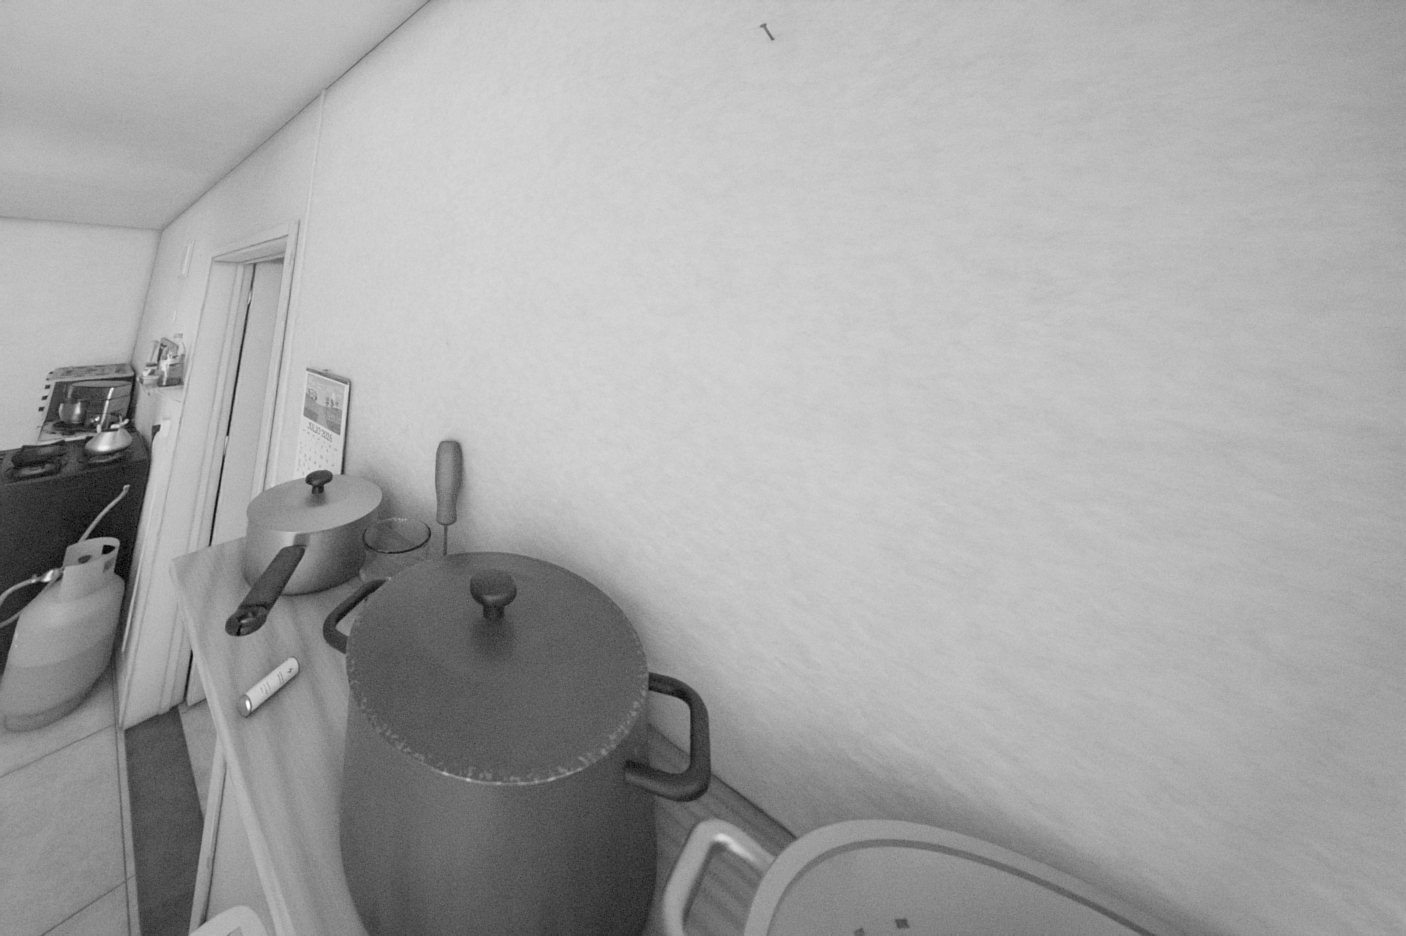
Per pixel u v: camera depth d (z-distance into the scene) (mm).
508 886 207
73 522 1828
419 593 342
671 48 444
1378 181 182
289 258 1154
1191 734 188
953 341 261
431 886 212
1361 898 159
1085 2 250
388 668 277
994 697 226
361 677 274
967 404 252
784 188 344
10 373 3194
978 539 240
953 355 260
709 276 372
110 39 1023
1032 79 259
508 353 524
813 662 278
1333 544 175
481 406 538
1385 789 160
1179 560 197
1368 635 167
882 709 252
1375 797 161
